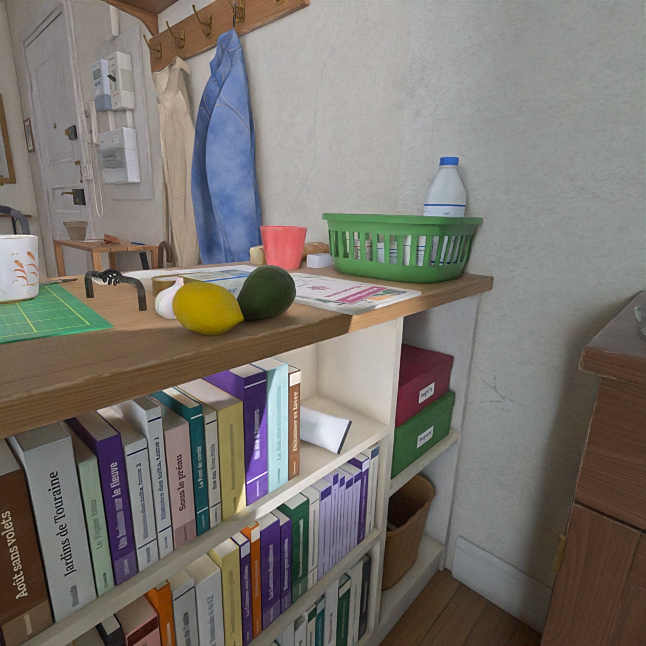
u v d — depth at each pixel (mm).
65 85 2512
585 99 757
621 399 406
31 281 553
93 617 396
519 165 853
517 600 1016
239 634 579
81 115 2267
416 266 783
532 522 970
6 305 534
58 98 2641
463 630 993
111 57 1852
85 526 392
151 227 2056
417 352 998
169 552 461
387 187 1079
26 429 300
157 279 629
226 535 505
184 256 1613
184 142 1578
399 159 1041
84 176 2483
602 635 459
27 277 546
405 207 1053
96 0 2030
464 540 1102
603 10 717
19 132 3260
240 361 434
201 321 419
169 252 1644
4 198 3274
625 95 717
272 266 520
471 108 898
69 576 382
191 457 461
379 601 882
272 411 538
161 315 502
